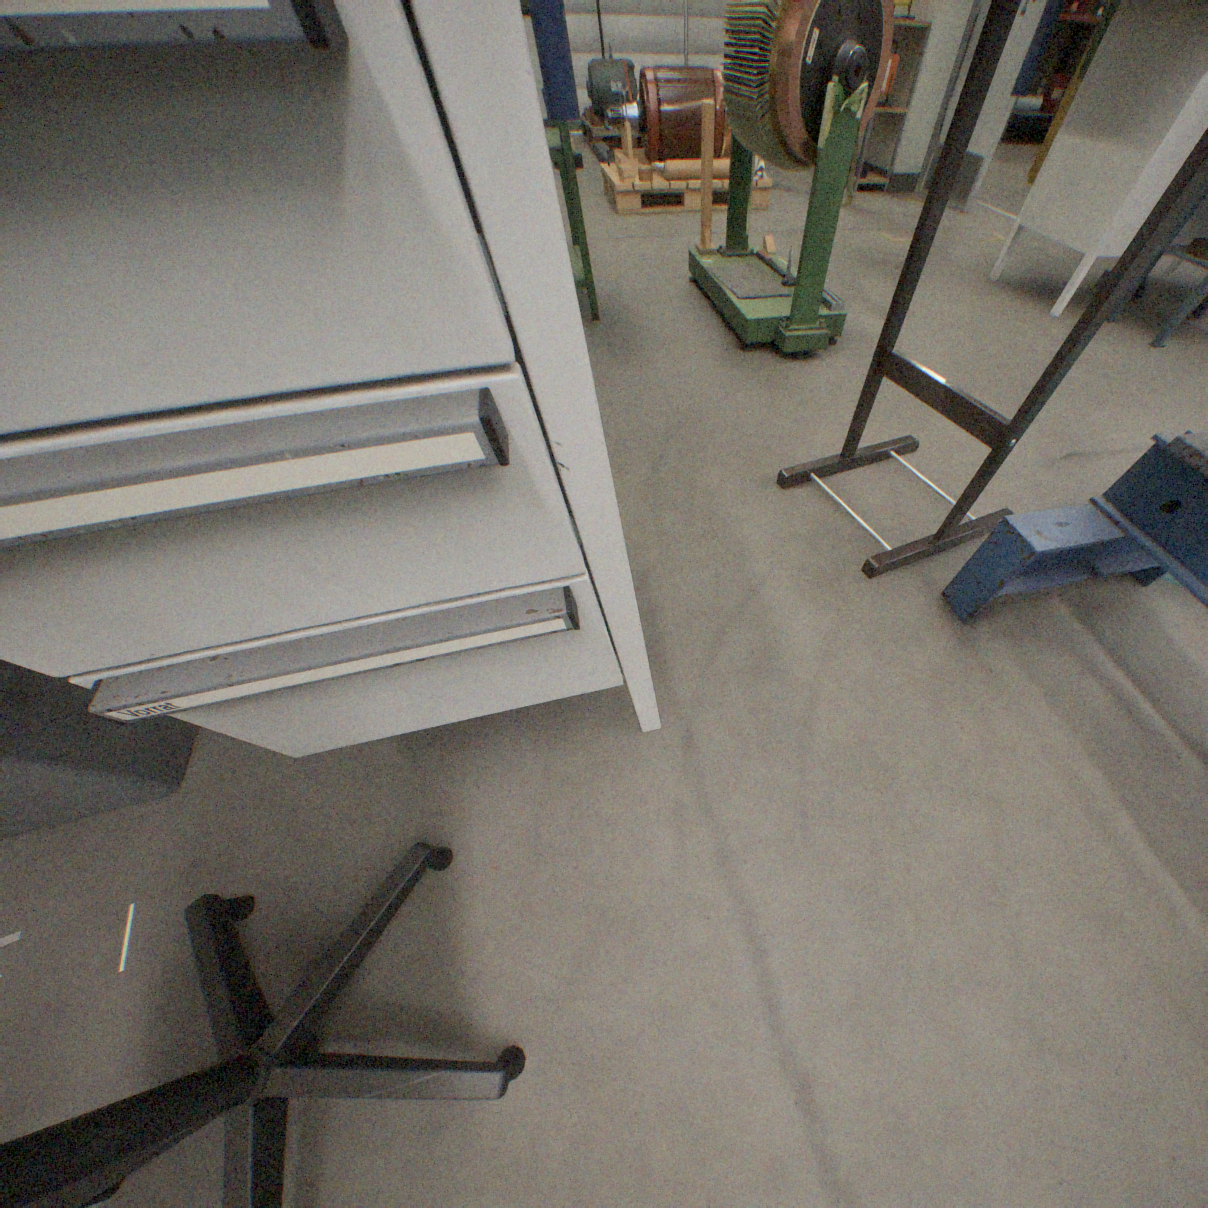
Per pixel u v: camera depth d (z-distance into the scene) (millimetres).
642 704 604
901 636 819
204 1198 421
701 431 1174
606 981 532
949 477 1095
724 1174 444
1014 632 833
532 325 188
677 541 939
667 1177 442
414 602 298
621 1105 472
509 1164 444
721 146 2397
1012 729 723
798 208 2584
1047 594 889
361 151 123
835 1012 520
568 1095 475
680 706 732
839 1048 502
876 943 559
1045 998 529
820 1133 463
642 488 1035
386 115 118
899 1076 489
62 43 84
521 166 145
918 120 2622
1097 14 3968
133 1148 298
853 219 2478
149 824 612
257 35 90
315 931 550
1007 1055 499
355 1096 404
